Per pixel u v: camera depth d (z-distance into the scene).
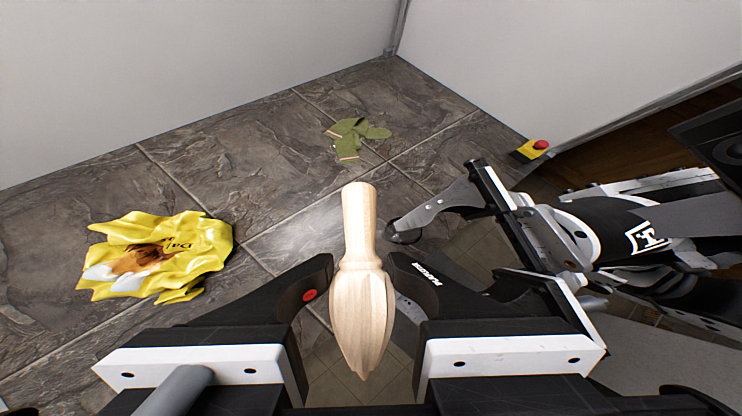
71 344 0.340
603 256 0.097
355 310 0.091
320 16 0.484
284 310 0.075
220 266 0.408
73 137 0.407
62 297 0.361
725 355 0.621
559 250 0.103
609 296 1.239
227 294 0.393
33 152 0.391
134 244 0.373
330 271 0.107
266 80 0.545
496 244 1.276
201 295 0.388
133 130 0.460
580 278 0.107
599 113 0.489
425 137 0.604
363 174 0.531
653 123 0.892
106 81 0.365
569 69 0.464
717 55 0.335
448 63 0.635
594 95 0.470
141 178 0.457
